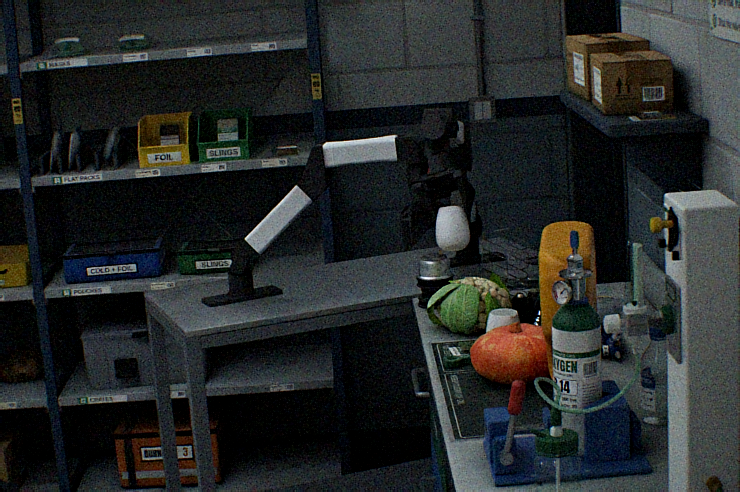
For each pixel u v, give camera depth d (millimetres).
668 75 2911
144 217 4674
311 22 4124
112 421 4823
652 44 3248
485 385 2845
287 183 4659
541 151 4652
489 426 2387
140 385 4409
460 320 3166
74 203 4661
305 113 4612
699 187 2916
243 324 3429
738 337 1962
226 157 4228
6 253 4600
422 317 3376
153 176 4213
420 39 4567
